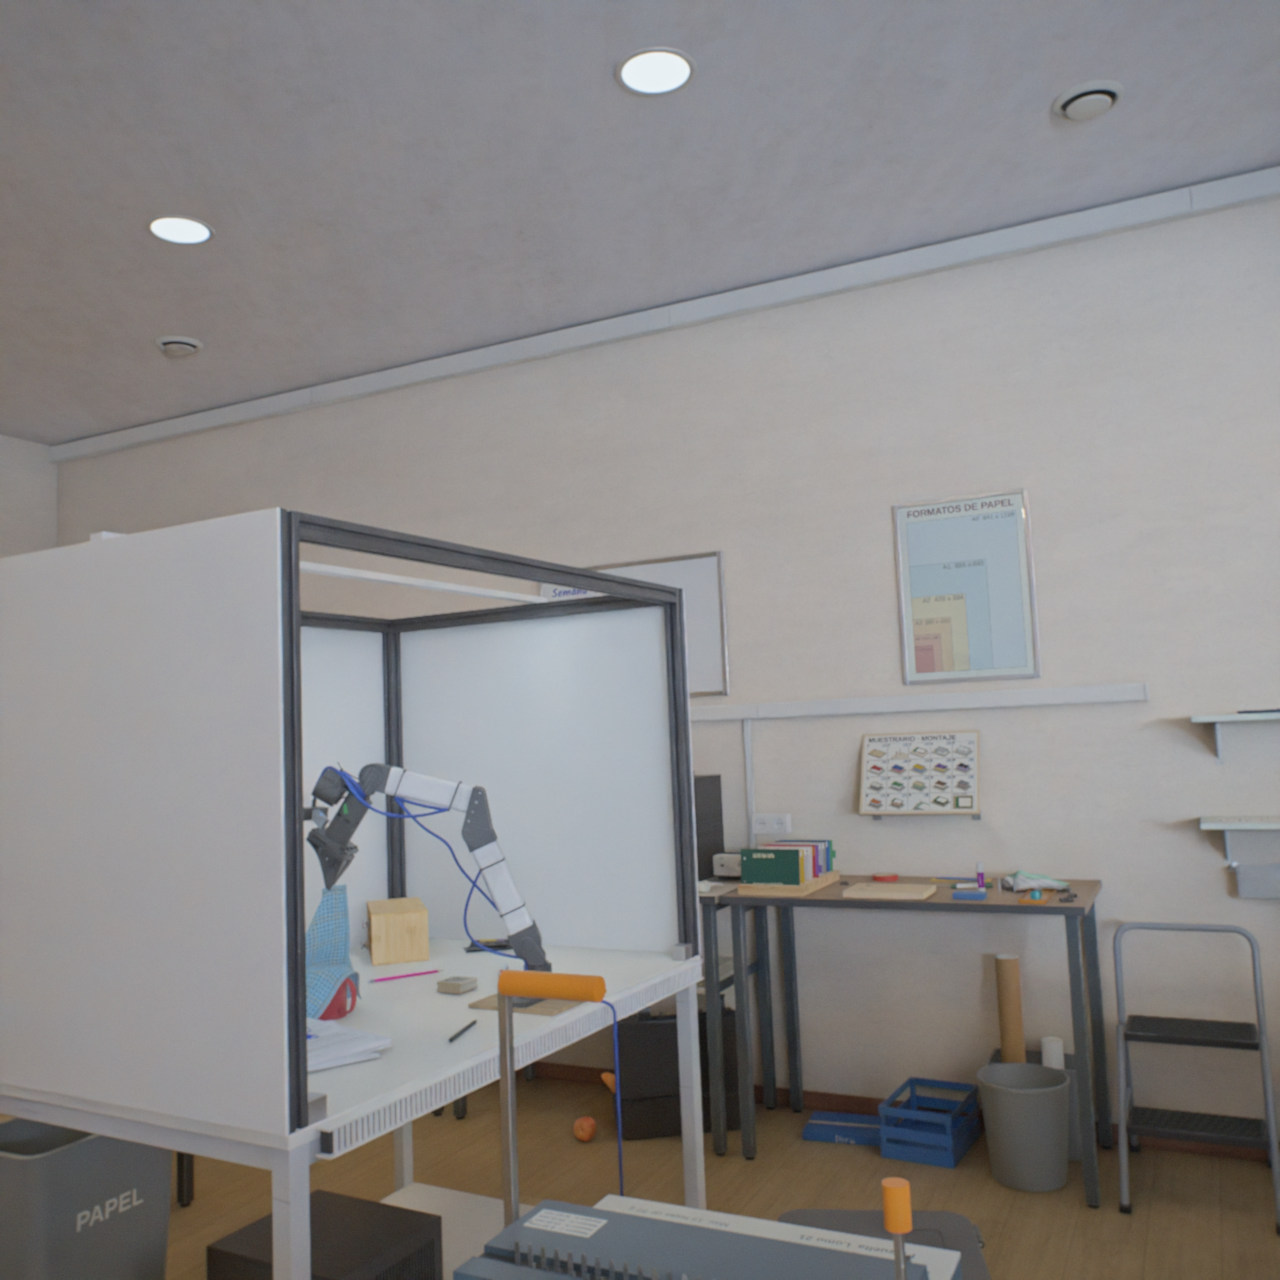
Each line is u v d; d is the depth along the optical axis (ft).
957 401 14.026
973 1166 12.266
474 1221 9.629
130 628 6.129
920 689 14.021
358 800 7.847
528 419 16.881
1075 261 13.494
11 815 6.552
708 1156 12.876
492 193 12.344
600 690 9.896
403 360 17.618
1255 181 12.498
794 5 9.342
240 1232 8.119
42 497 21.349
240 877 5.614
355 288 14.758
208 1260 7.904
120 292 14.567
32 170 11.451
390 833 10.807
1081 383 13.381
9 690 6.628
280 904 5.471
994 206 13.172
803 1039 14.426
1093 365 13.333
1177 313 12.956
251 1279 7.695
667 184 12.308
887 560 14.304
